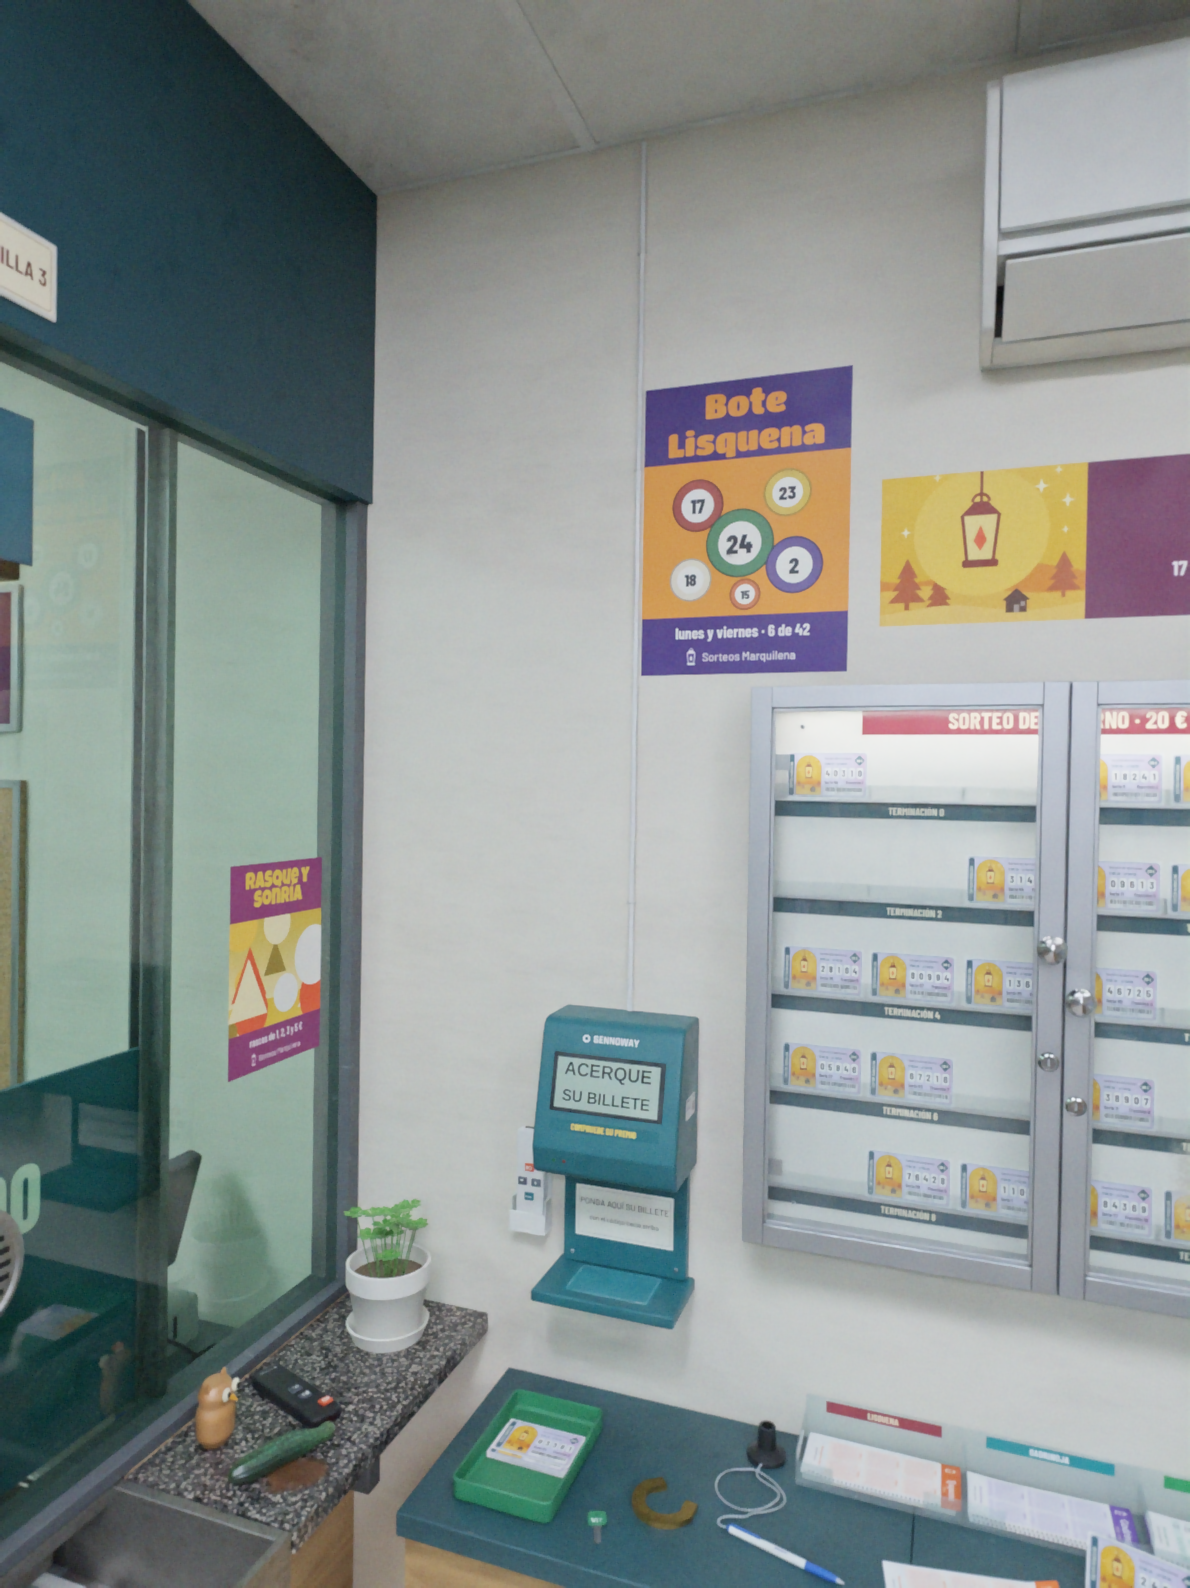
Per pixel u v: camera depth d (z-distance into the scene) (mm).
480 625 1567
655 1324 1348
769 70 1330
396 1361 1429
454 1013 1585
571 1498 1259
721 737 1437
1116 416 1263
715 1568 1150
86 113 1087
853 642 1374
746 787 1425
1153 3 1206
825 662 1386
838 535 1379
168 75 1197
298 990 1518
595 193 1499
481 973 1569
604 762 1498
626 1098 1373
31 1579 1160
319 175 1479
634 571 1470
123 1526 1165
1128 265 1118
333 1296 1585
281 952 1478
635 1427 1400
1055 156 1105
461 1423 1584
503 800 1554
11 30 1000
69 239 1069
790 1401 1408
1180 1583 1078
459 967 1582
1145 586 1252
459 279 1576
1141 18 1230
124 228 1139
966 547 1323
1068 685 1208
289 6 1233
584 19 1246
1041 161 1110
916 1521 1229
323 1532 1571
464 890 1578
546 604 1528
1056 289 1158
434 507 1593
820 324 1387
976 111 1317
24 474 1057
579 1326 1515
